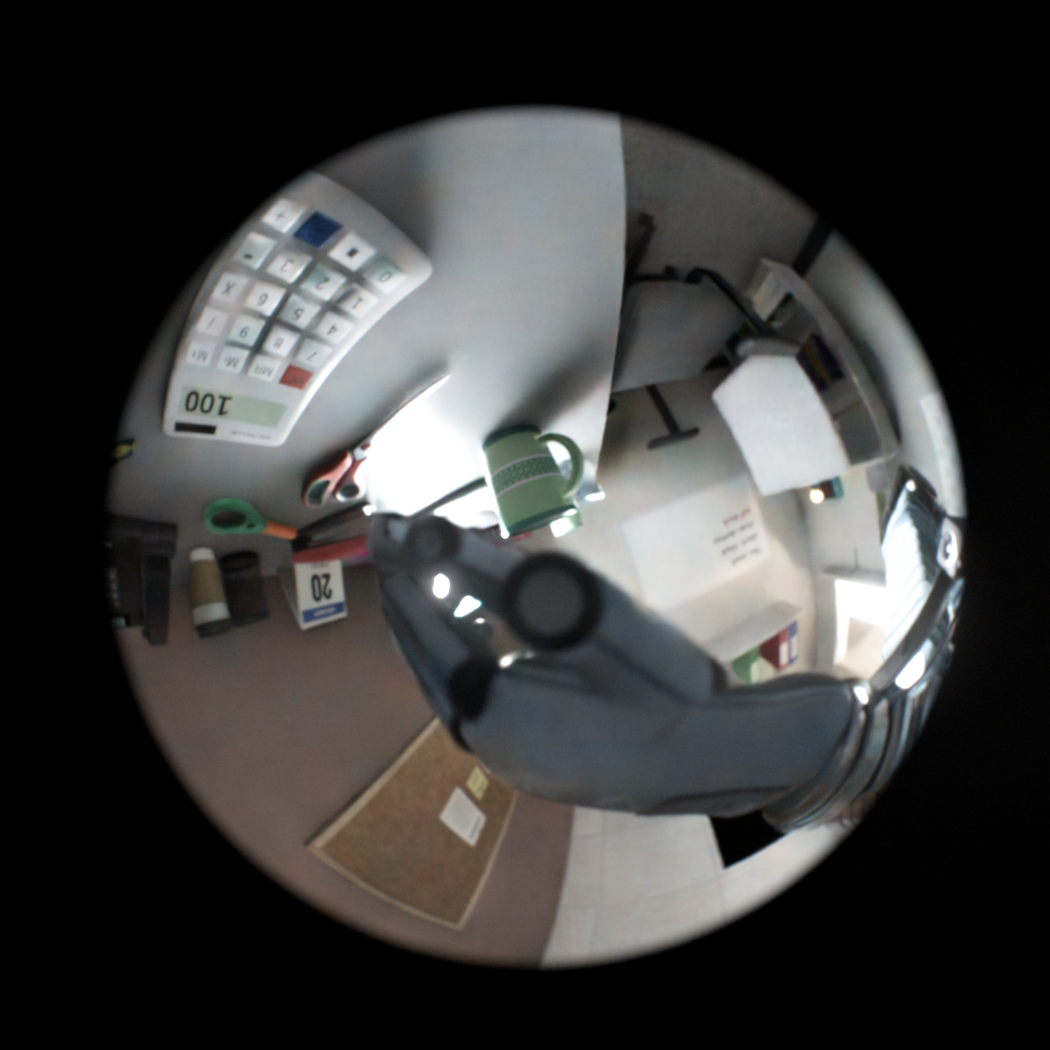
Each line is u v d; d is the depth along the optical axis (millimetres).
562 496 274
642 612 55
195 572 120
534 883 424
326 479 193
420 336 116
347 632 542
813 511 1136
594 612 54
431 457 277
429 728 621
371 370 123
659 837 688
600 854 706
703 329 479
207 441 67
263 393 71
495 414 242
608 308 134
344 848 141
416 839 307
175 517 72
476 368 166
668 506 1465
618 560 1531
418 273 67
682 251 478
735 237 303
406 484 316
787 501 1297
